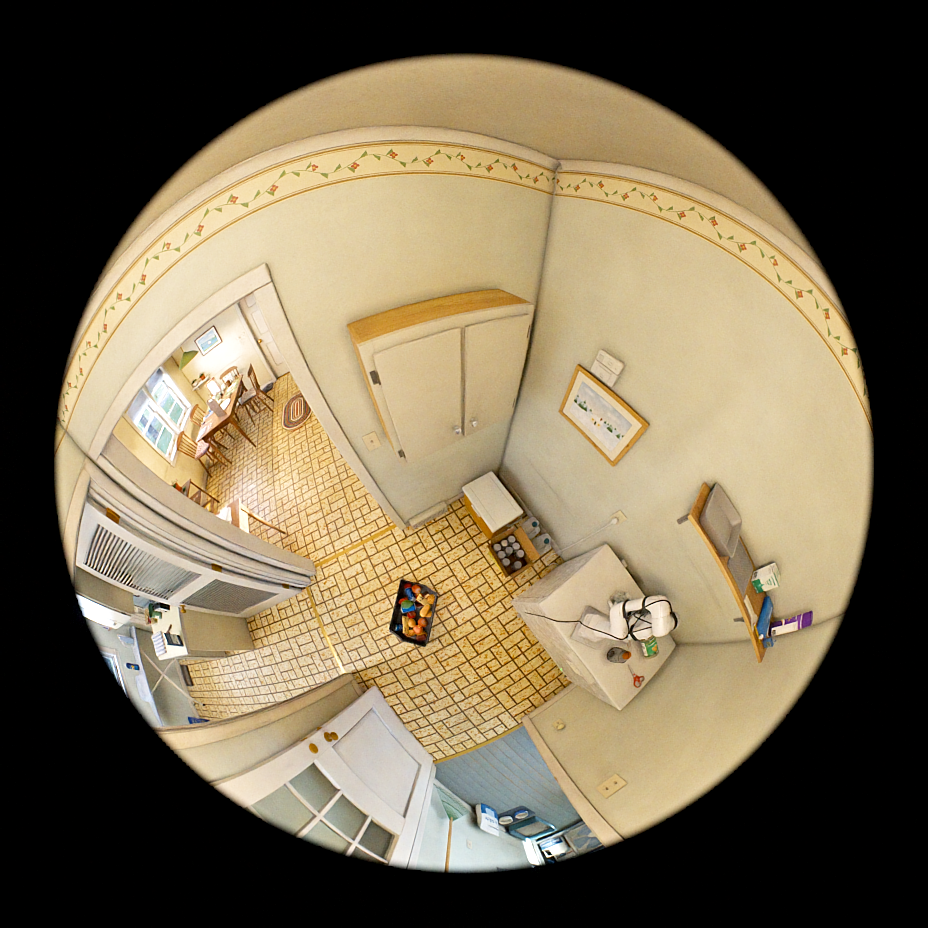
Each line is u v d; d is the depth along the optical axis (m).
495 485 1.921
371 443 1.077
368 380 0.646
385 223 0.405
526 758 0.820
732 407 0.388
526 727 0.947
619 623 0.680
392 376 0.624
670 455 0.695
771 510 0.293
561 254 0.654
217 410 1.855
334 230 0.350
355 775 0.311
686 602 0.733
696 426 0.546
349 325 0.598
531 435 1.547
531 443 1.590
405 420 0.789
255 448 2.576
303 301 0.465
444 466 1.643
